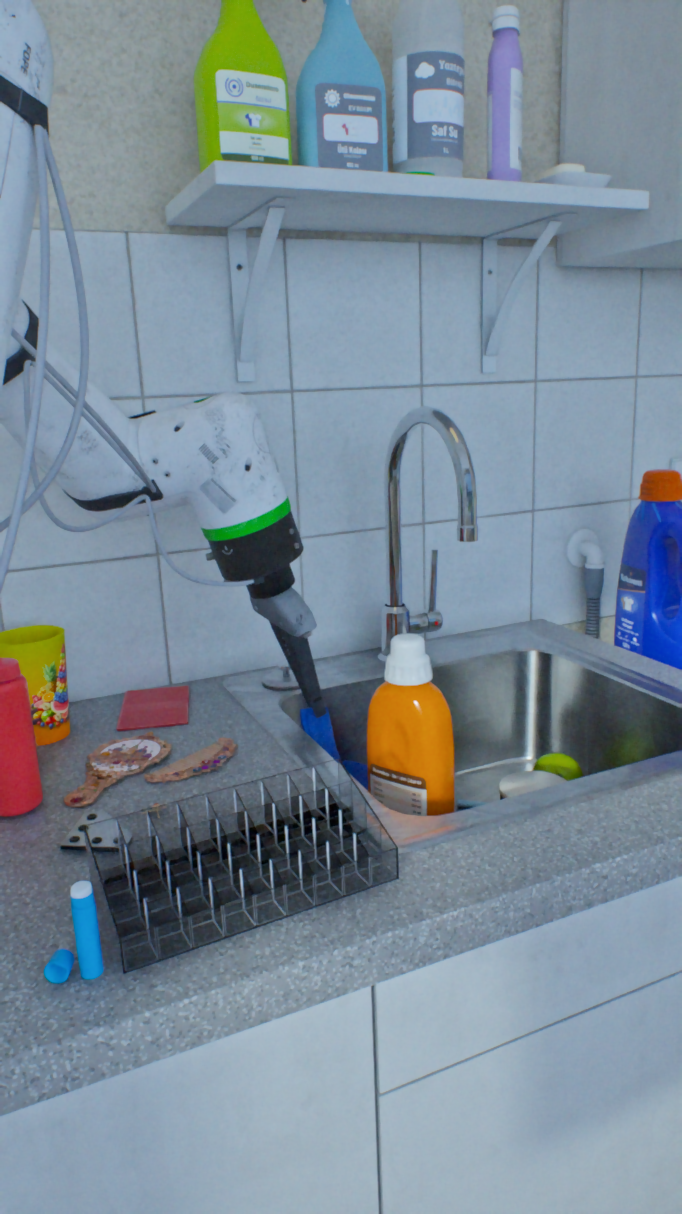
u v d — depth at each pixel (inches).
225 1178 25.65
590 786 32.14
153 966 23.18
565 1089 31.35
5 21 18.80
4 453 39.63
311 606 48.06
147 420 35.09
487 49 45.11
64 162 38.02
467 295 47.82
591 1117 32.35
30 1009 21.74
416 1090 28.17
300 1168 26.81
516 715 49.46
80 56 37.36
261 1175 26.21
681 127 40.24
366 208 38.28
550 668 48.32
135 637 44.20
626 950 31.05
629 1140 33.68
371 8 42.13
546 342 50.70
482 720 48.59
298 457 45.76
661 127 41.31
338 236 43.98
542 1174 31.88
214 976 22.69
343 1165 27.55
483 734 48.77
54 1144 22.95
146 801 32.57
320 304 44.39
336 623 48.97
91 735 39.10
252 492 34.72
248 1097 25.33
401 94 39.07
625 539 51.01
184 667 45.69
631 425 54.79
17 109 19.01
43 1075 20.63
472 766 48.79
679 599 49.84
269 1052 25.29
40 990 22.42
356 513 47.95
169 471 34.43
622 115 43.46
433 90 38.46
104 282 39.81
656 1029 32.83
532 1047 30.09
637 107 42.49
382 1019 26.86
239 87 34.99
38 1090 20.66
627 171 43.68
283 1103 25.94
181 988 22.28
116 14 37.58
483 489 51.14
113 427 33.75
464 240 47.00
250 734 38.49
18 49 19.08
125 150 38.94
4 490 39.99
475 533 38.71
